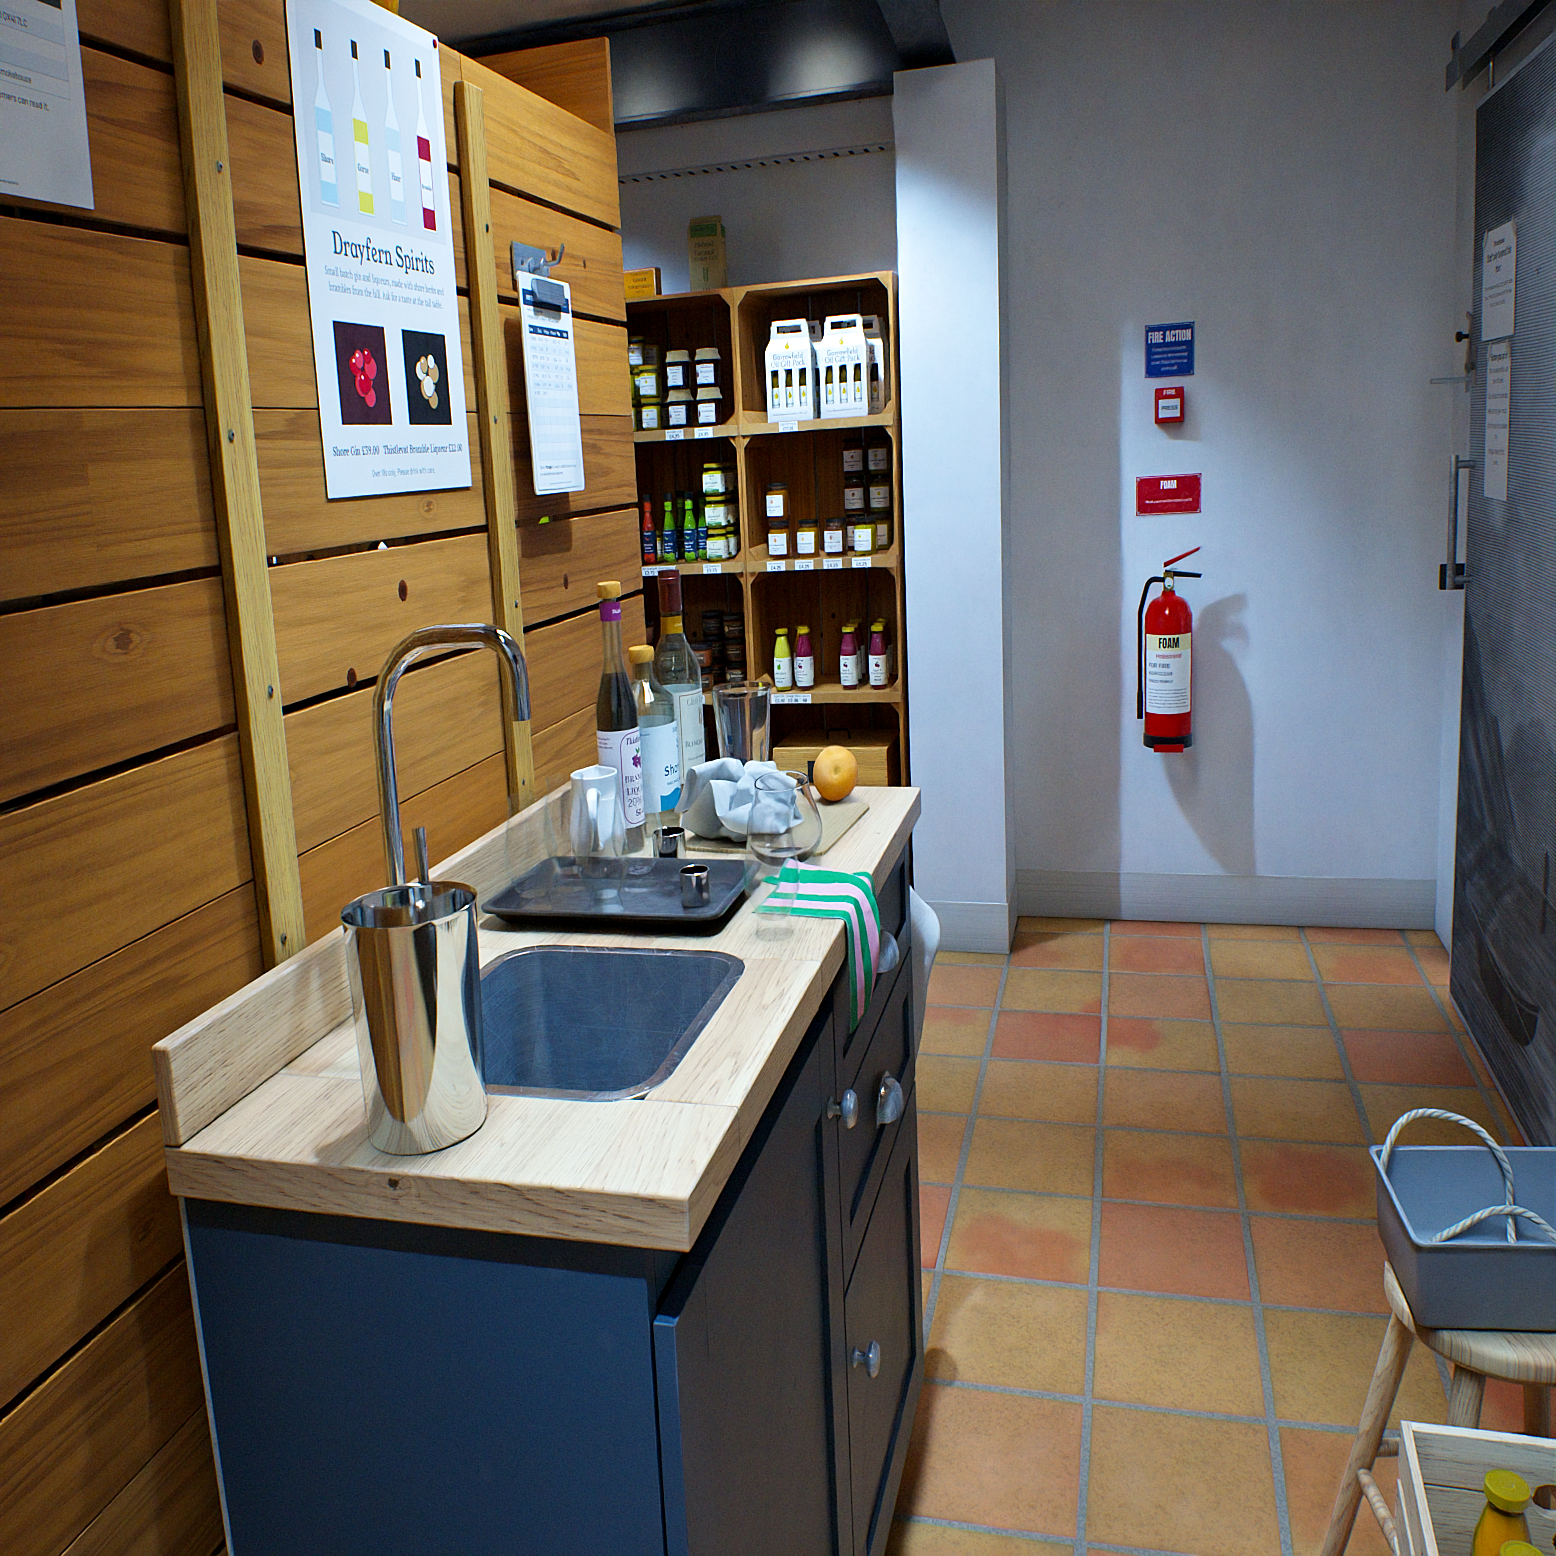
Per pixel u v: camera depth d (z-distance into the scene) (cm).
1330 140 382.2
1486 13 338.7
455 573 157.0
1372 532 396.6
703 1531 102.9
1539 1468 131.6
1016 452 420.7
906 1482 207.2
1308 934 413.6
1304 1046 340.8
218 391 114.1
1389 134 377.7
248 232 120.1
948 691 404.7
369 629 139.4
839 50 401.0
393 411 143.7
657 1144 100.4
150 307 108.0
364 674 138.5
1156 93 392.8
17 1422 94.2
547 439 175.7
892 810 186.4
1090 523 418.1
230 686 118.0
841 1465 151.9
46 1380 97.2
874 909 153.6
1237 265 394.6
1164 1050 343.6
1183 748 406.4
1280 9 380.0
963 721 405.0
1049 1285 252.9
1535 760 279.9
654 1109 105.7
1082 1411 219.8
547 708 181.5
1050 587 424.7
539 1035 142.7
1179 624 400.2
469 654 160.3
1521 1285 149.8
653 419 419.3
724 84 411.9
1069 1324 241.2
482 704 163.4
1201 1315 241.1
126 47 104.7
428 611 151.0
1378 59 375.2
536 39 421.4
